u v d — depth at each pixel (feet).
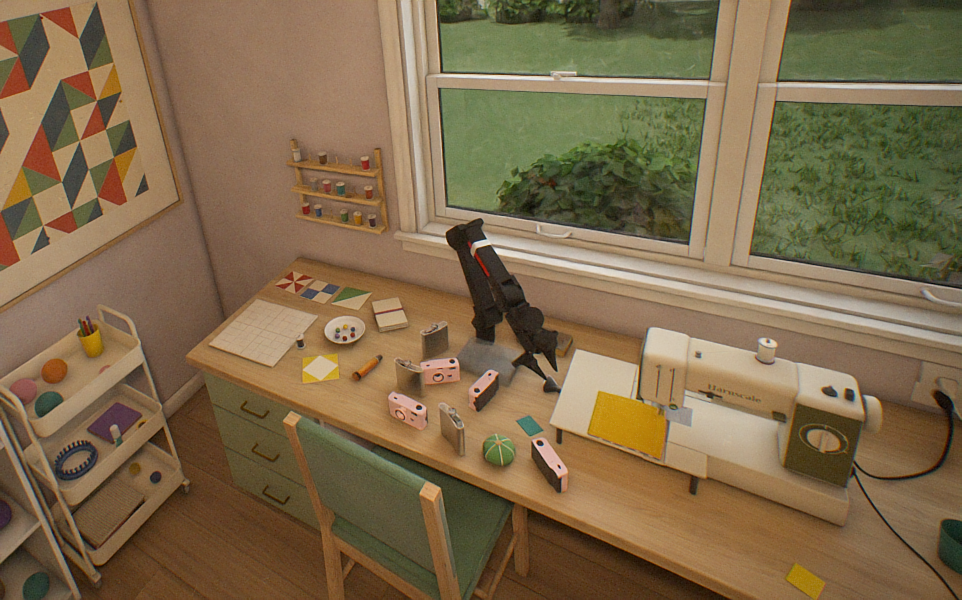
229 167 8.304
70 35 6.991
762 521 4.109
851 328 4.683
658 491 4.383
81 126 7.246
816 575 3.792
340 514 5.109
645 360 4.404
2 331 6.745
